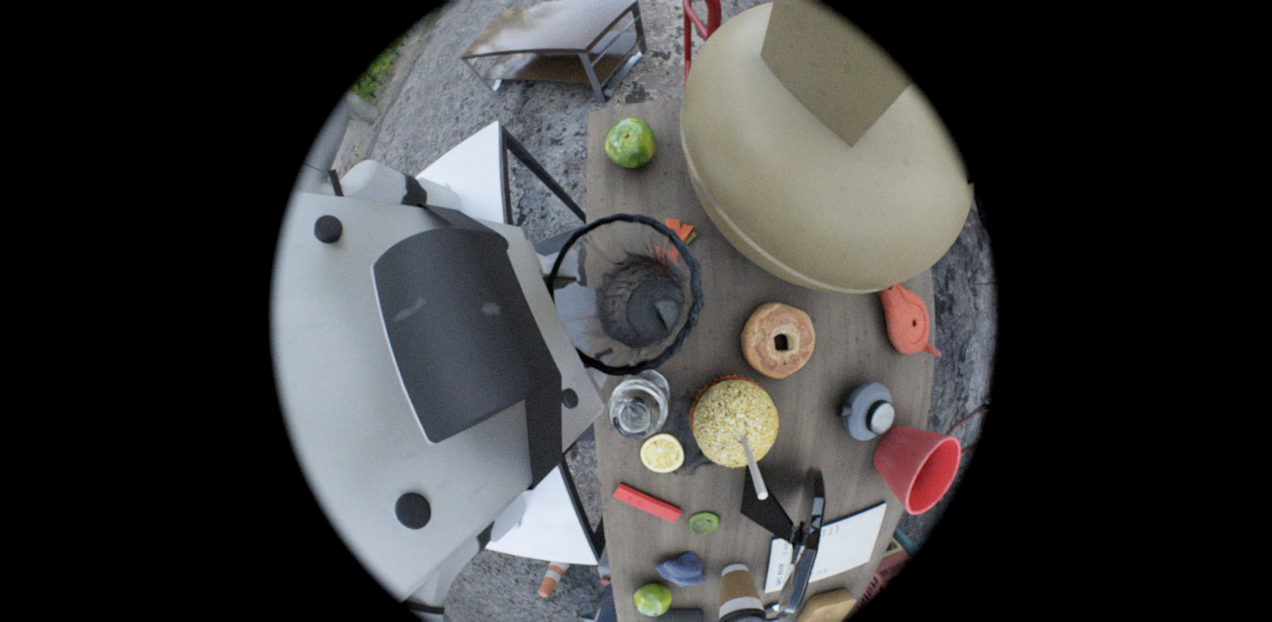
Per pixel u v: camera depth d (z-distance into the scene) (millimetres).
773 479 277
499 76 1288
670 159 301
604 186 316
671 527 299
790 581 131
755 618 174
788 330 252
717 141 126
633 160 274
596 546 436
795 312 249
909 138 65
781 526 199
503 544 449
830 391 266
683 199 299
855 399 228
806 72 68
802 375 273
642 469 306
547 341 75
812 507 148
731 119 112
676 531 297
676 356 300
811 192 103
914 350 217
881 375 251
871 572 228
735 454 204
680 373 299
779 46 69
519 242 83
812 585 252
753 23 85
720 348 291
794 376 275
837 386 264
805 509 186
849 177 88
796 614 252
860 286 137
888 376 249
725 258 290
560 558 422
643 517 306
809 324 248
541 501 426
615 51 1135
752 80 94
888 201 83
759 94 94
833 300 266
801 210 112
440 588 187
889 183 79
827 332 268
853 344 261
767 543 273
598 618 852
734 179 132
